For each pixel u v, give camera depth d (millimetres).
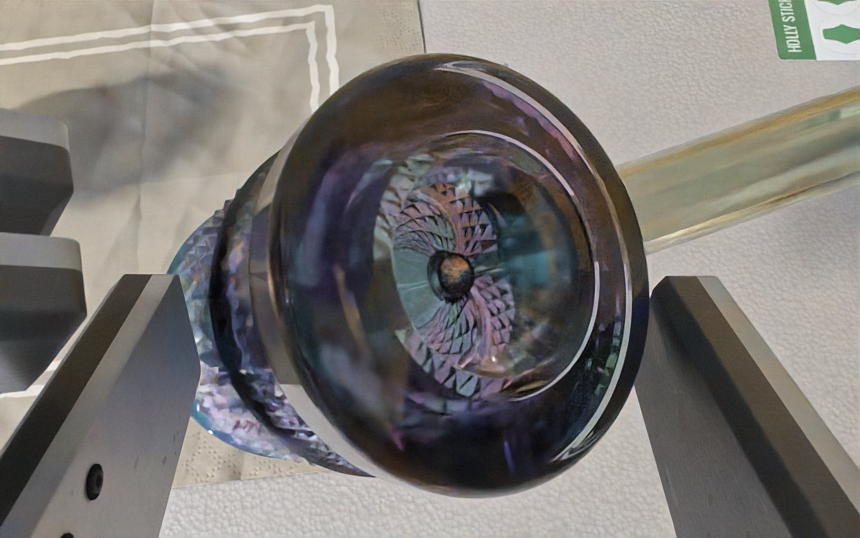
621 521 241
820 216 280
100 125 316
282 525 247
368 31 328
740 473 73
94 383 77
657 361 97
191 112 315
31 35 338
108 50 332
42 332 60
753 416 74
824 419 250
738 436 74
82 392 75
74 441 69
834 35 312
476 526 243
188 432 260
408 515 245
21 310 58
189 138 310
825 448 70
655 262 276
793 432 72
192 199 298
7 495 63
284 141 306
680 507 89
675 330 91
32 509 62
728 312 91
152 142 310
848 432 248
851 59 307
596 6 327
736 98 303
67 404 74
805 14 318
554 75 313
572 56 317
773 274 272
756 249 276
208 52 328
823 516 63
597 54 316
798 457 69
